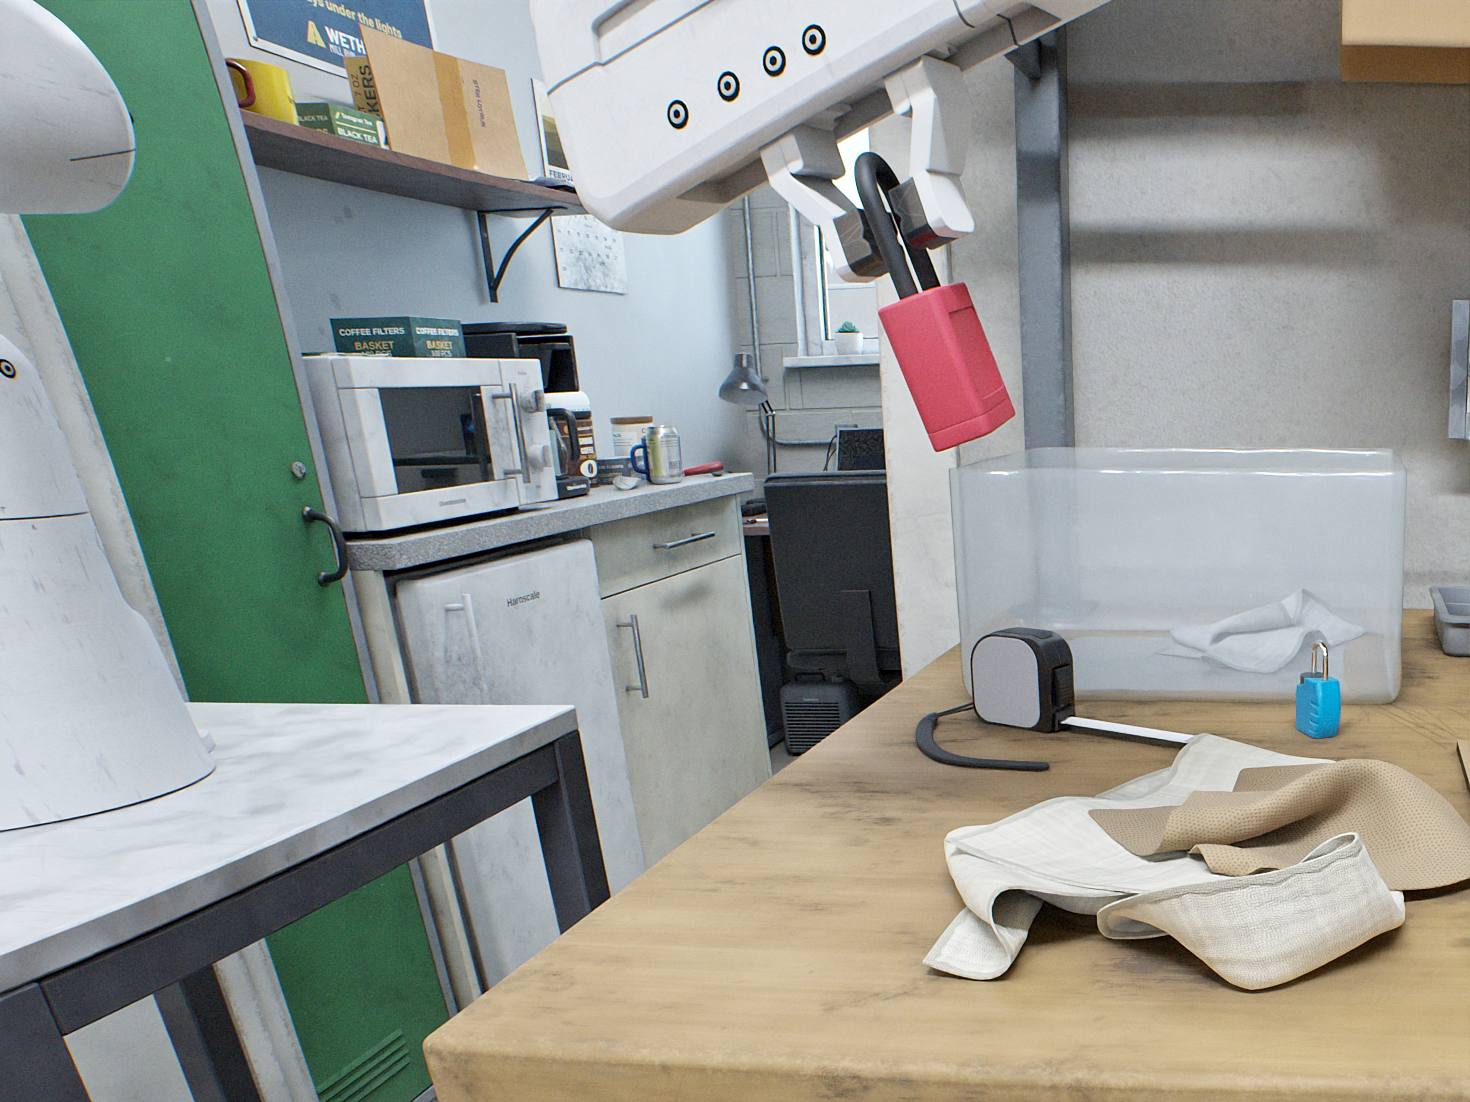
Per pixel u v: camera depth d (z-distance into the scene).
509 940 1.890
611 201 0.349
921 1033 0.368
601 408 2.859
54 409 1.083
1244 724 0.699
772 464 3.575
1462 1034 0.375
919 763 0.624
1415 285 0.973
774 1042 0.359
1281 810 0.490
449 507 1.746
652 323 3.061
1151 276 0.972
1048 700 0.670
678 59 0.327
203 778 0.588
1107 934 0.432
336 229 2.007
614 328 2.888
